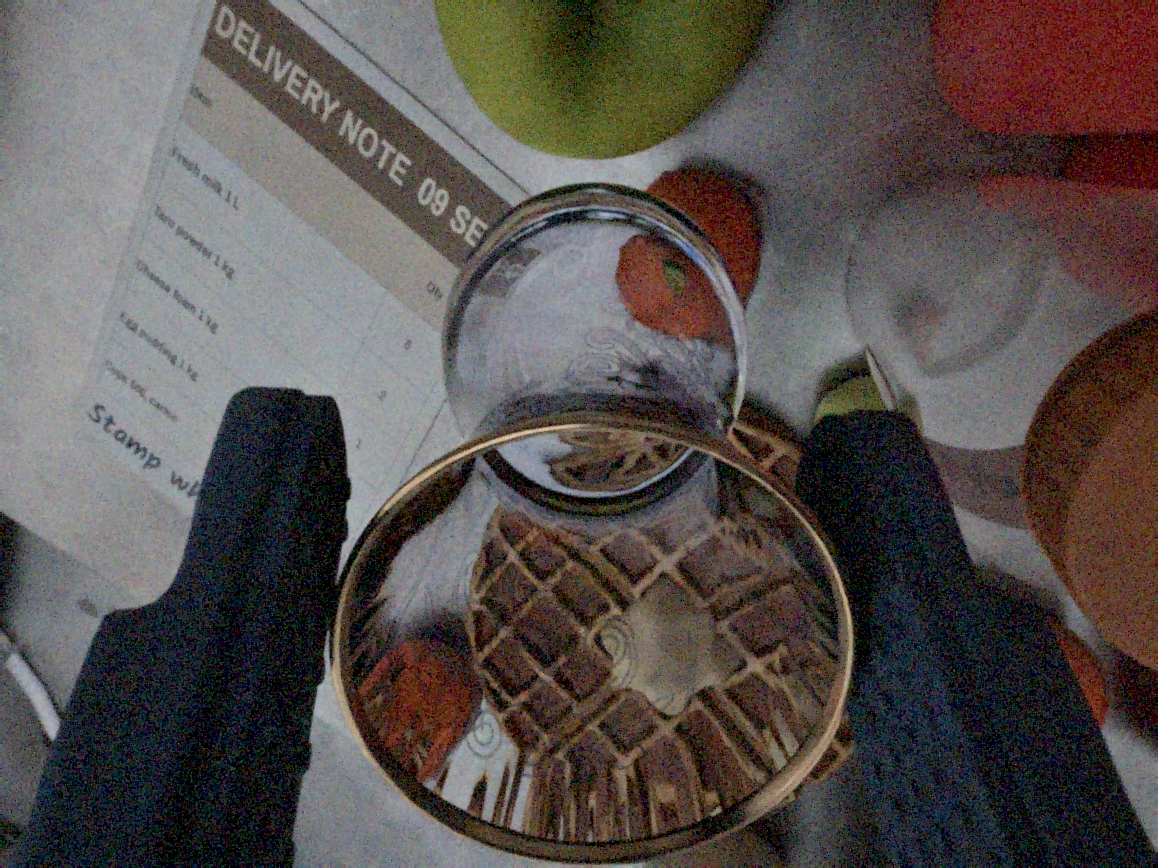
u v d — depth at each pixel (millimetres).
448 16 174
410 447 312
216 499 70
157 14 277
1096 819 62
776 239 256
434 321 291
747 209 233
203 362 320
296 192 286
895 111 236
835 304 259
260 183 288
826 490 93
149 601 374
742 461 69
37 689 1672
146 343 323
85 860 50
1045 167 233
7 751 1811
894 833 76
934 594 74
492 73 175
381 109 269
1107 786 64
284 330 306
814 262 256
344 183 281
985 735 65
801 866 341
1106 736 289
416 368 299
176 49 279
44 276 325
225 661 61
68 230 315
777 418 276
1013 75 165
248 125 281
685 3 165
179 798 53
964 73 199
